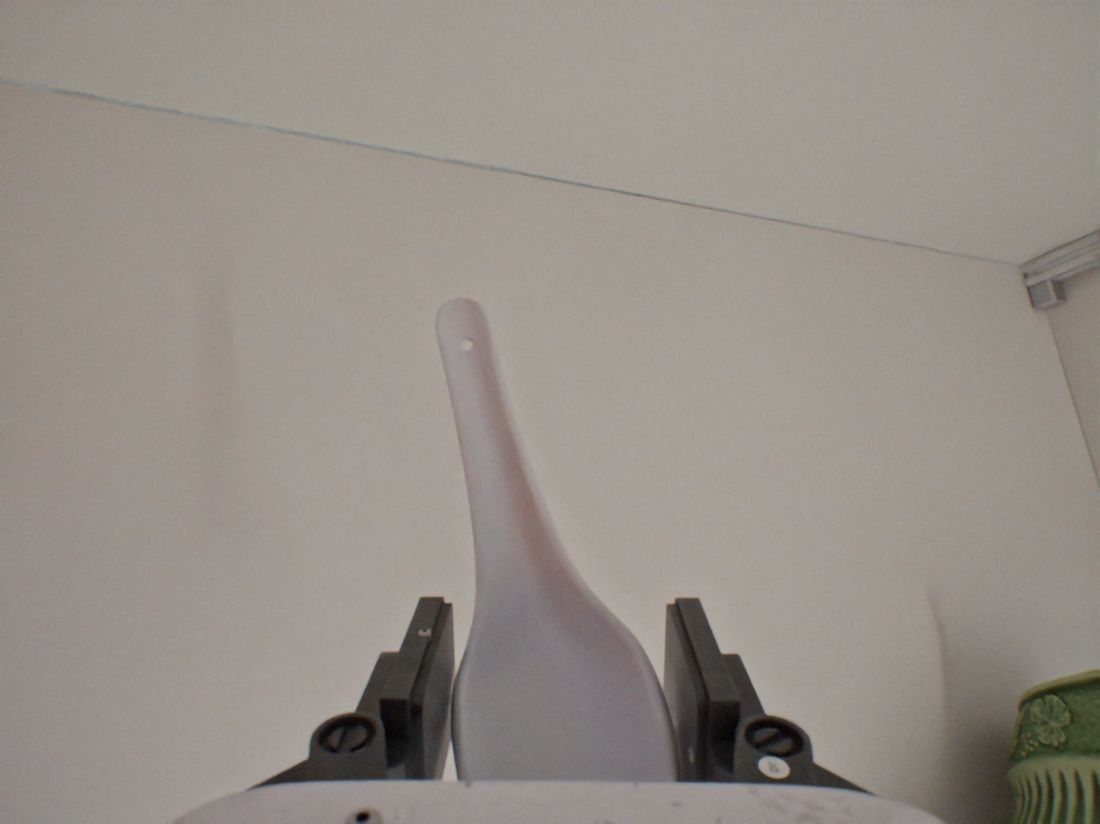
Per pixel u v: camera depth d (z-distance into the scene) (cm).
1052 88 36.2
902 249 52.3
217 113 31.9
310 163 33.6
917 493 45.5
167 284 29.3
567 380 36.4
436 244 35.3
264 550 28.0
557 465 34.8
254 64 29.3
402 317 33.4
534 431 34.7
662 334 40.0
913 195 45.7
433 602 15.6
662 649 34.4
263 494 28.6
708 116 35.7
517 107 33.6
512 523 18.3
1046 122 39.2
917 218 48.8
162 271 29.3
